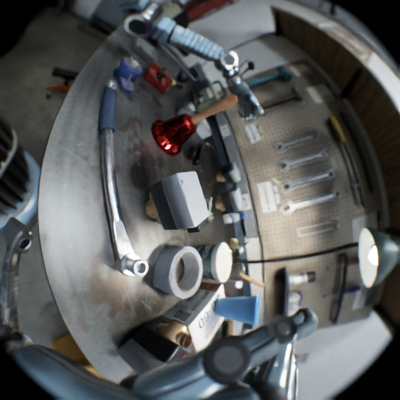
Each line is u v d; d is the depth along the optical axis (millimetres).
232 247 522
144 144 270
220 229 516
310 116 432
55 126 106
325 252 317
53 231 98
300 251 481
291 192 524
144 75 302
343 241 347
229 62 250
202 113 272
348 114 290
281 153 547
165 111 373
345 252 331
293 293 452
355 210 317
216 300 245
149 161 274
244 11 480
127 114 236
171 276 194
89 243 136
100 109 177
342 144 346
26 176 257
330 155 395
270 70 513
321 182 432
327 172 405
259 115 598
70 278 98
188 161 423
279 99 493
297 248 492
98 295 119
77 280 105
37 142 443
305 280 395
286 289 430
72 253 112
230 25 620
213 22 732
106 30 737
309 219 467
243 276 384
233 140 670
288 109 498
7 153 112
